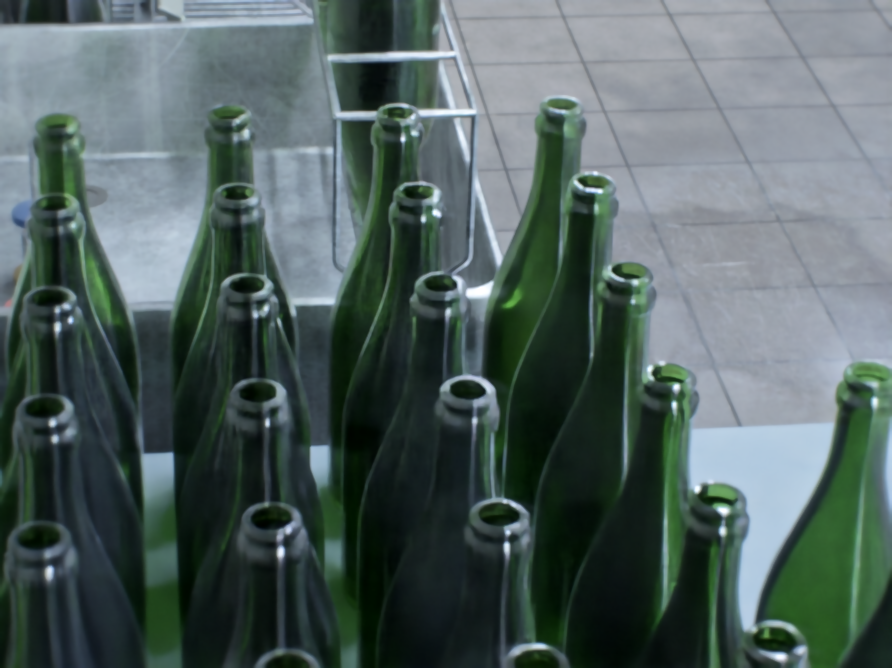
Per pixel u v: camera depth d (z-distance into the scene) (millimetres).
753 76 3994
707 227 3501
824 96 3932
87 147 2098
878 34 4173
